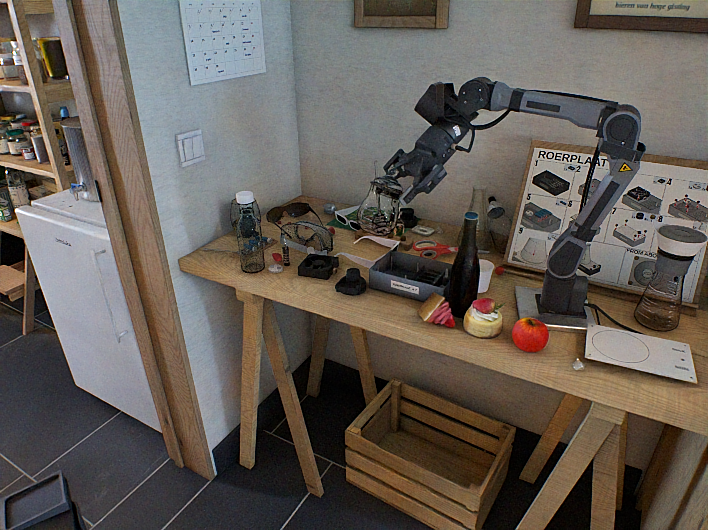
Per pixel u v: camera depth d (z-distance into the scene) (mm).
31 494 1188
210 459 1667
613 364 933
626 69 1149
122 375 1793
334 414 1977
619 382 888
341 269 1283
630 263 1144
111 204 1281
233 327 1628
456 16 1289
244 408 1589
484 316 1001
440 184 1513
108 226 1354
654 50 1105
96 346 1803
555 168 1228
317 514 1582
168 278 1332
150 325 1460
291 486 1677
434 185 969
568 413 1486
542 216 1236
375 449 1534
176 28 1177
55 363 2265
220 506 1608
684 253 939
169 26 1158
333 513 1585
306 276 1249
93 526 1539
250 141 1499
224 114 1381
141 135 1158
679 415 823
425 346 1038
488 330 1000
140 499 1629
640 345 948
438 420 1758
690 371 877
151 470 1735
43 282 1811
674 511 1088
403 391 1799
